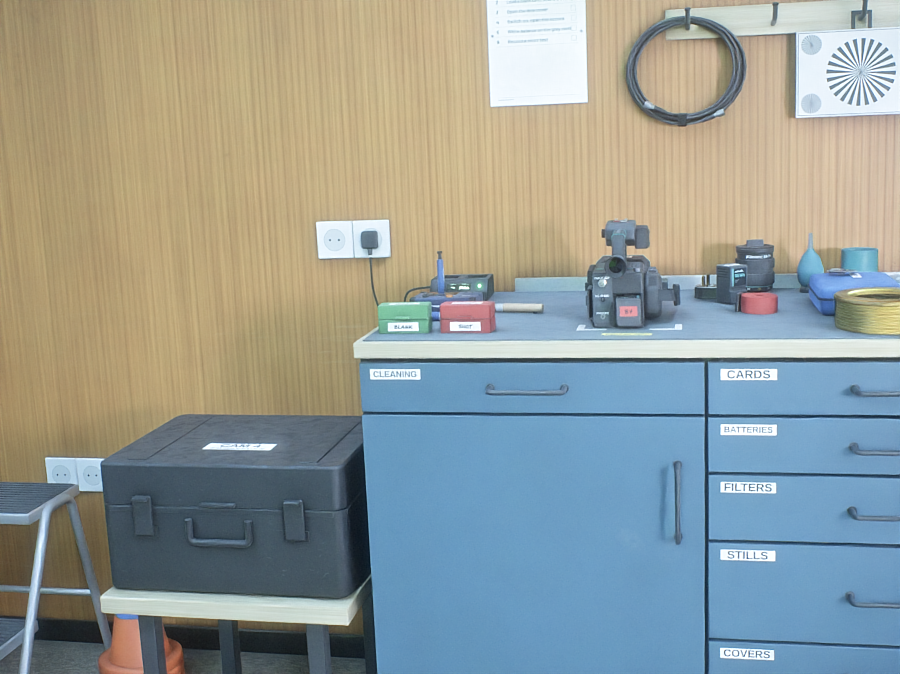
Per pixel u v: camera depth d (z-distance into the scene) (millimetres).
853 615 1925
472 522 2032
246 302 2686
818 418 1878
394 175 2559
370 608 2535
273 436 2328
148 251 2712
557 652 2045
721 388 1900
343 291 2633
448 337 2006
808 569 1926
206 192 2656
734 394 1898
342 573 2133
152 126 2653
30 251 2775
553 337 1962
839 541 1907
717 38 2368
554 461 1981
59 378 2823
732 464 1920
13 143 2732
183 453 2231
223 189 2646
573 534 1999
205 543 2160
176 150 2652
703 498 1940
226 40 2580
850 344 1842
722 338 1892
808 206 2393
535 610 2039
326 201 2602
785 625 1952
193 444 2293
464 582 2057
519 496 2006
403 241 2583
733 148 2402
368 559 2267
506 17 2443
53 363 2819
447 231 2558
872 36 2272
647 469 1951
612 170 2461
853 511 1877
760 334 1907
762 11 2326
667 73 2401
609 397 1941
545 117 2469
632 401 1935
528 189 2504
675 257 2467
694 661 1997
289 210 2623
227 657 2631
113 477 2190
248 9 2556
